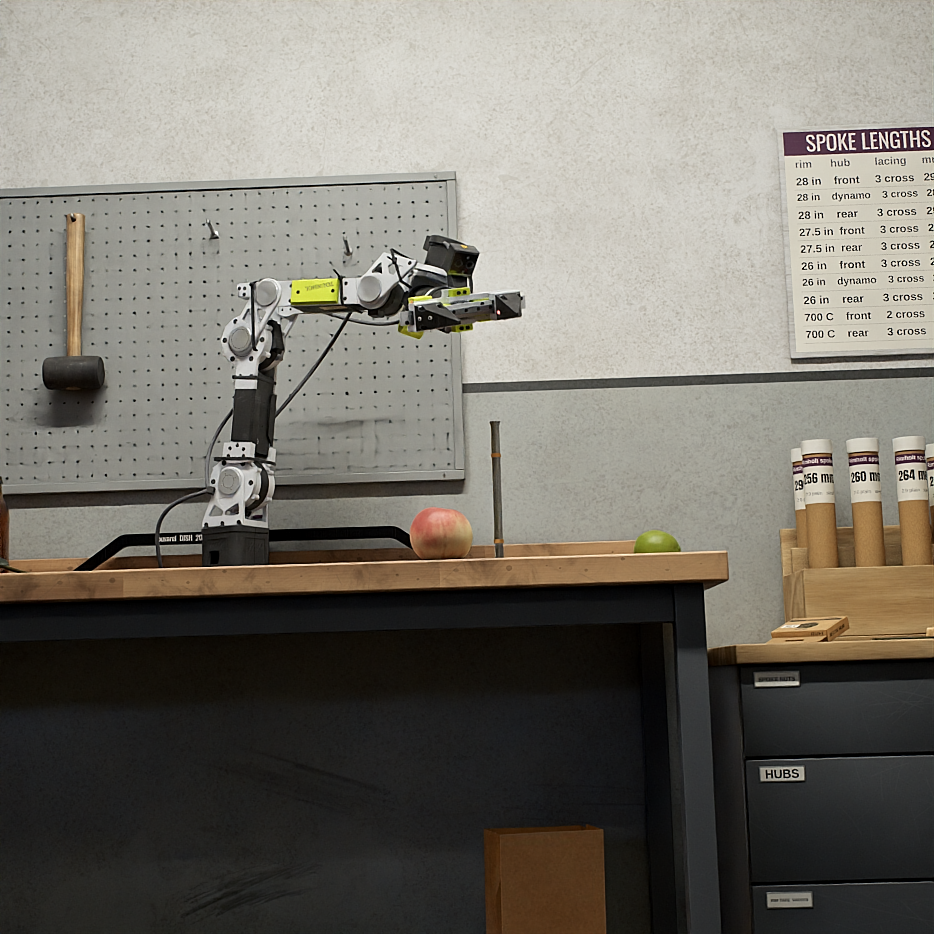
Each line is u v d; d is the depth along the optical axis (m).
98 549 2.640
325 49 2.752
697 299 2.665
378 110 2.732
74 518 2.649
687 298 2.665
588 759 2.562
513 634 2.595
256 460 2.376
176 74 2.755
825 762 2.096
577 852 2.210
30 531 2.648
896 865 2.074
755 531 2.605
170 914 2.550
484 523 2.623
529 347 2.663
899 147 2.679
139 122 2.744
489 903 2.248
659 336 2.658
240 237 2.692
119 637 2.027
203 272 2.685
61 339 2.677
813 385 2.636
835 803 2.088
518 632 2.595
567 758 2.563
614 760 2.560
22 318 2.702
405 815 2.560
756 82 2.715
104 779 2.585
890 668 2.110
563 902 2.196
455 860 2.547
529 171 2.707
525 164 2.709
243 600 2.028
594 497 2.623
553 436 2.640
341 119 2.732
